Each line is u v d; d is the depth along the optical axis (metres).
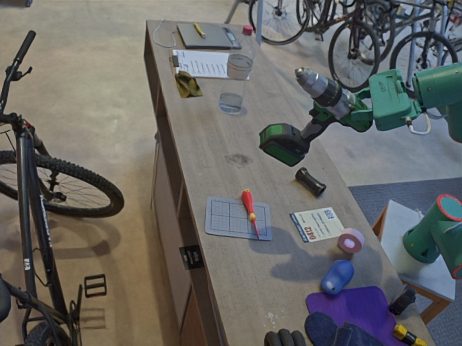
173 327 1.863
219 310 0.899
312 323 0.901
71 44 3.571
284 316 0.916
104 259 2.057
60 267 1.966
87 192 2.358
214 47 1.796
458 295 2.289
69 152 2.567
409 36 3.799
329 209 1.200
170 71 1.596
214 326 1.062
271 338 0.801
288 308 0.934
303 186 1.253
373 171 3.028
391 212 1.456
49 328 1.200
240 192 1.184
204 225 1.070
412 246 1.307
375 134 3.411
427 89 0.739
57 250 2.033
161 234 2.149
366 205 2.732
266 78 1.697
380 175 3.009
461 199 2.994
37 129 2.665
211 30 1.892
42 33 3.643
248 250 1.038
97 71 3.311
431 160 3.305
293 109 1.561
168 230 1.923
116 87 3.189
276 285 0.975
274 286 0.972
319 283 1.001
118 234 2.189
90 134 2.730
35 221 1.414
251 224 1.099
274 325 0.895
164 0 4.698
